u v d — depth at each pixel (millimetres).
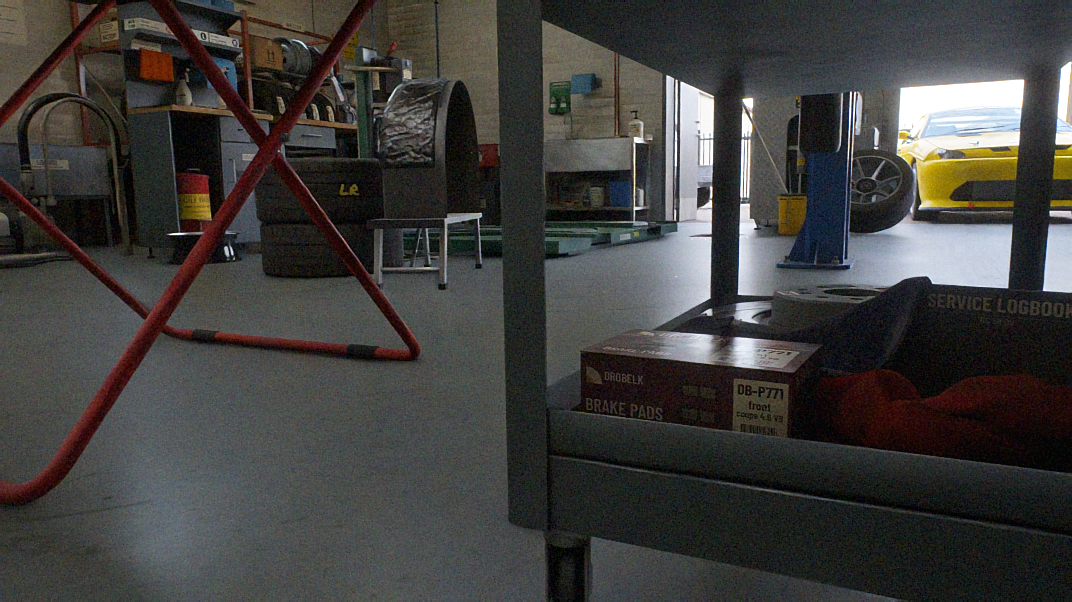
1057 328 601
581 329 1993
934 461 452
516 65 534
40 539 809
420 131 2854
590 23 597
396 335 1952
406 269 2893
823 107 3137
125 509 884
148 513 872
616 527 554
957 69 864
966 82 974
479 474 976
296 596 685
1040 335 610
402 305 2480
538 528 580
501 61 539
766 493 500
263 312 2379
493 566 734
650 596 675
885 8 563
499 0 533
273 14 7740
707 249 4604
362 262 3400
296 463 1027
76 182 5548
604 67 8227
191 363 1660
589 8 548
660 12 564
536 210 543
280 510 874
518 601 671
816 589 682
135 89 4529
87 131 5988
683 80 915
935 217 7867
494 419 1212
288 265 3363
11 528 838
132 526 838
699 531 525
